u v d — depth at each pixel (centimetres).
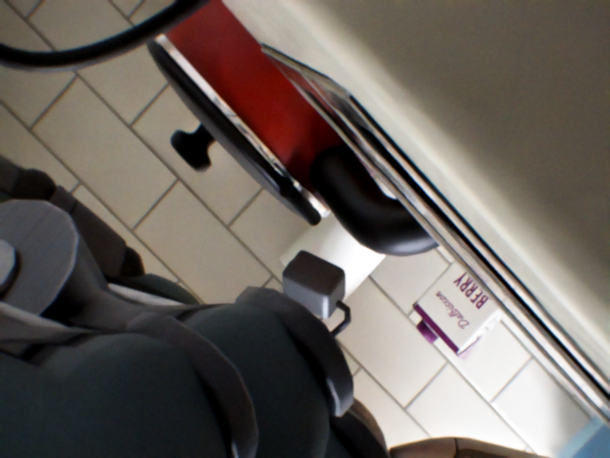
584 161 12.2
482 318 133.0
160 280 63.1
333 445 10.4
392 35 12.3
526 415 160.2
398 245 54.7
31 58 37.9
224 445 7.3
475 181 12.5
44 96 139.7
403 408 156.8
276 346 8.7
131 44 38.2
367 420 60.4
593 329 12.9
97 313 9.4
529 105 12.1
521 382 159.0
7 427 6.8
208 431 7.1
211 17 57.0
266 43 22.0
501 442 160.5
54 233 9.7
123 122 142.0
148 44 59.7
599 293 12.6
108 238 62.1
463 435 159.2
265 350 8.6
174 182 144.7
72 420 6.7
